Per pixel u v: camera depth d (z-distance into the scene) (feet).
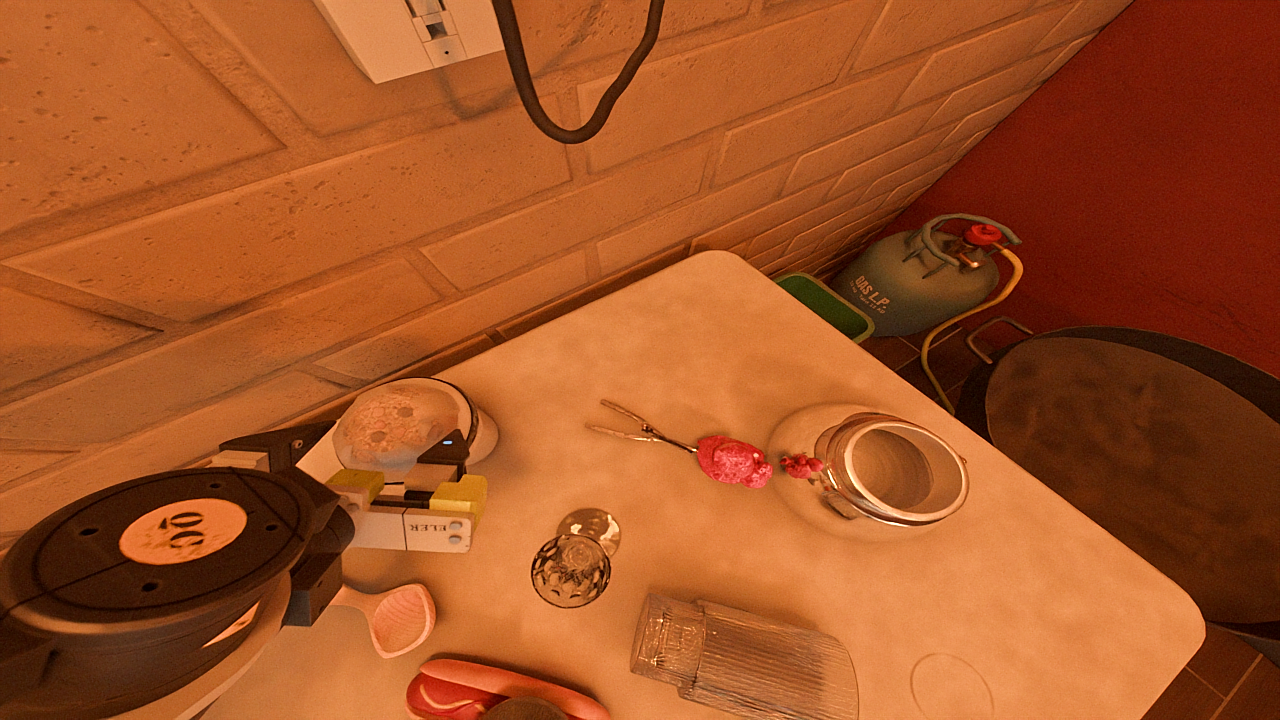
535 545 1.244
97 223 0.651
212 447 1.361
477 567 1.215
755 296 1.715
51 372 0.830
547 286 1.583
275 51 0.575
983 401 2.044
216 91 0.580
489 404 1.476
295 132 0.682
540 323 1.855
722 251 1.845
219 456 0.752
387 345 1.364
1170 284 2.769
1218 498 2.066
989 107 2.475
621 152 1.125
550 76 0.830
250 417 1.323
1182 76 2.181
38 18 0.450
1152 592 1.178
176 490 0.400
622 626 1.141
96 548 0.331
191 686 0.366
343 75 0.641
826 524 1.172
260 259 0.844
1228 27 1.985
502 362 1.562
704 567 1.213
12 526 1.184
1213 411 2.249
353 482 0.692
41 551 0.316
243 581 0.347
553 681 1.081
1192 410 2.273
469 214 1.038
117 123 0.556
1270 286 2.429
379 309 1.184
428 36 0.584
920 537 1.252
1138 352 2.385
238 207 0.732
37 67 0.479
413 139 0.791
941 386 3.915
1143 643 1.118
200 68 0.552
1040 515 1.282
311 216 0.819
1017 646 1.116
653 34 0.602
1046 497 1.309
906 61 1.505
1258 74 2.006
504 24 0.411
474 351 1.743
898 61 1.476
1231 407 2.236
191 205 0.692
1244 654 2.874
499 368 1.549
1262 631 1.631
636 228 1.548
